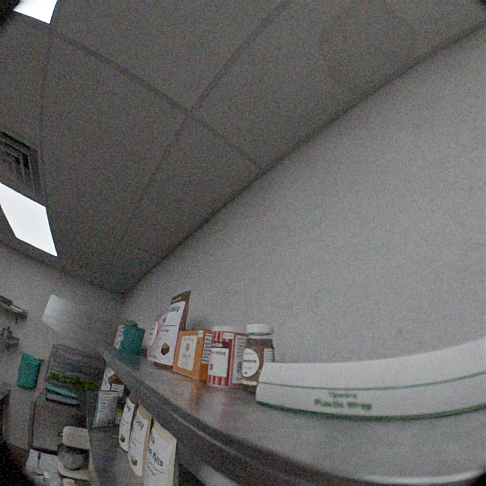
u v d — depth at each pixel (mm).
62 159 773
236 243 781
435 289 250
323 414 145
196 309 808
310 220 530
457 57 302
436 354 110
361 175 455
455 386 86
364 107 535
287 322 446
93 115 612
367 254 369
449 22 268
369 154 458
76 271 2183
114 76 503
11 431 843
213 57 484
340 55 453
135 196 1003
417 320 253
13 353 1378
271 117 644
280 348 427
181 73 521
